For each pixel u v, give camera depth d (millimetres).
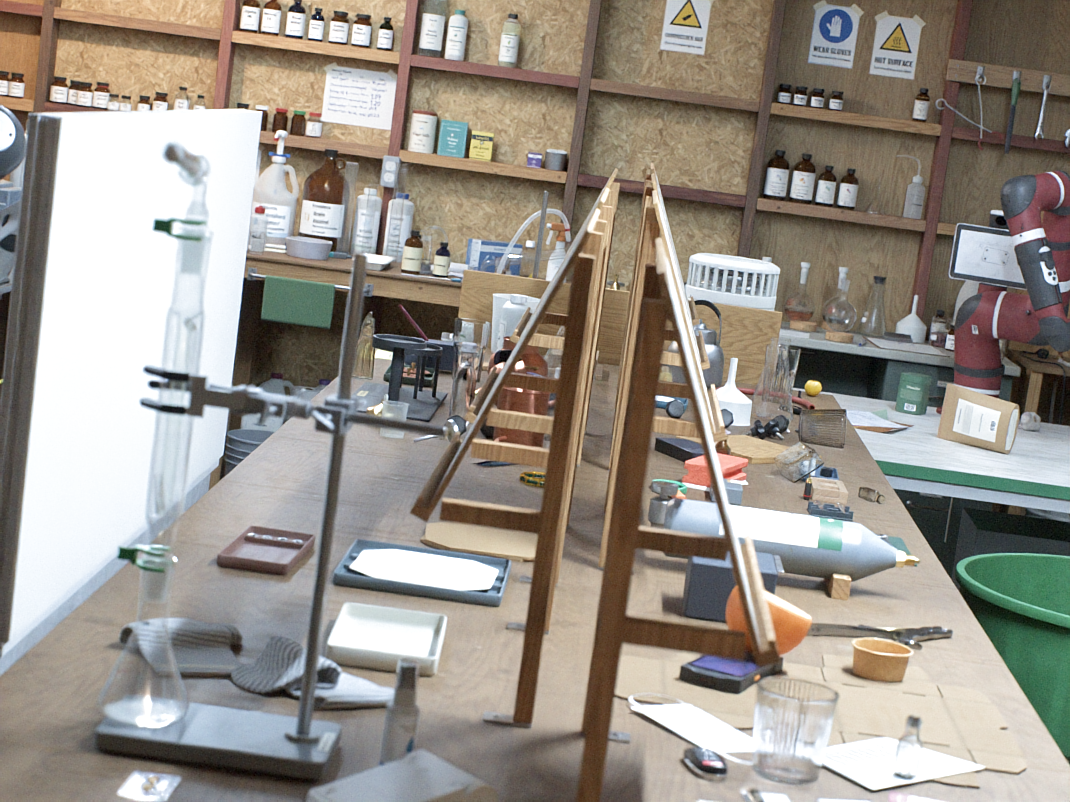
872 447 5667
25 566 2429
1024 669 3715
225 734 2036
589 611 2800
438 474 2408
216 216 3301
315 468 3527
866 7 7497
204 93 7645
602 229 2851
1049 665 3682
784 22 7517
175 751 1995
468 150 7627
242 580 2720
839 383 7535
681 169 7600
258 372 7767
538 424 2889
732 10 7520
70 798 1871
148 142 2760
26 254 2350
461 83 7597
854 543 3081
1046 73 7390
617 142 7599
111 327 2694
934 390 7088
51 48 7575
